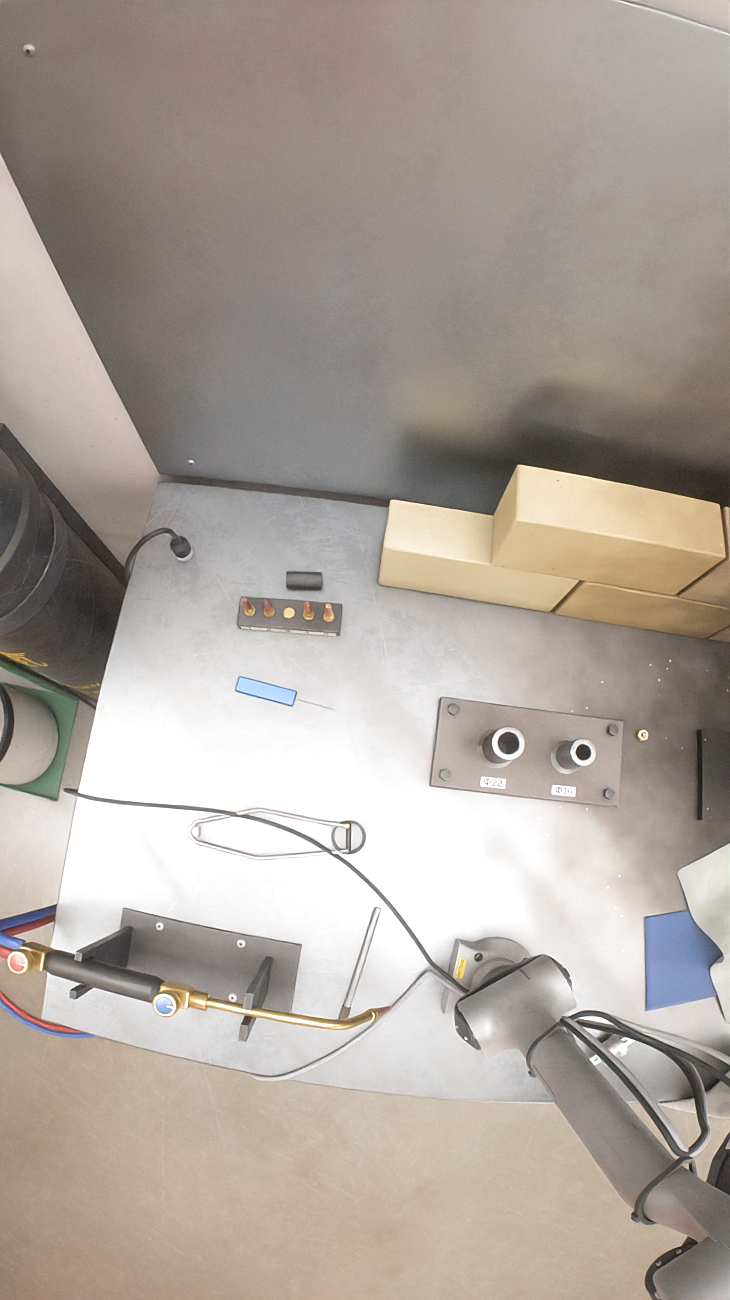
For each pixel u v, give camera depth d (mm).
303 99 295
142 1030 604
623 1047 570
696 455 576
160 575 770
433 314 470
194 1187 1152
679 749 702
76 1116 1200
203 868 663
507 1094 582
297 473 765
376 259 422
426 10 229
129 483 872
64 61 264
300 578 745
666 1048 364
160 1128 1201
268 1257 1089
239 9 236
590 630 748
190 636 745
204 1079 1247
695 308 398
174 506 800
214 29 249
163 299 487
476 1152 1186
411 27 241
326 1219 1129
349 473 747
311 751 704
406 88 281
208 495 804
